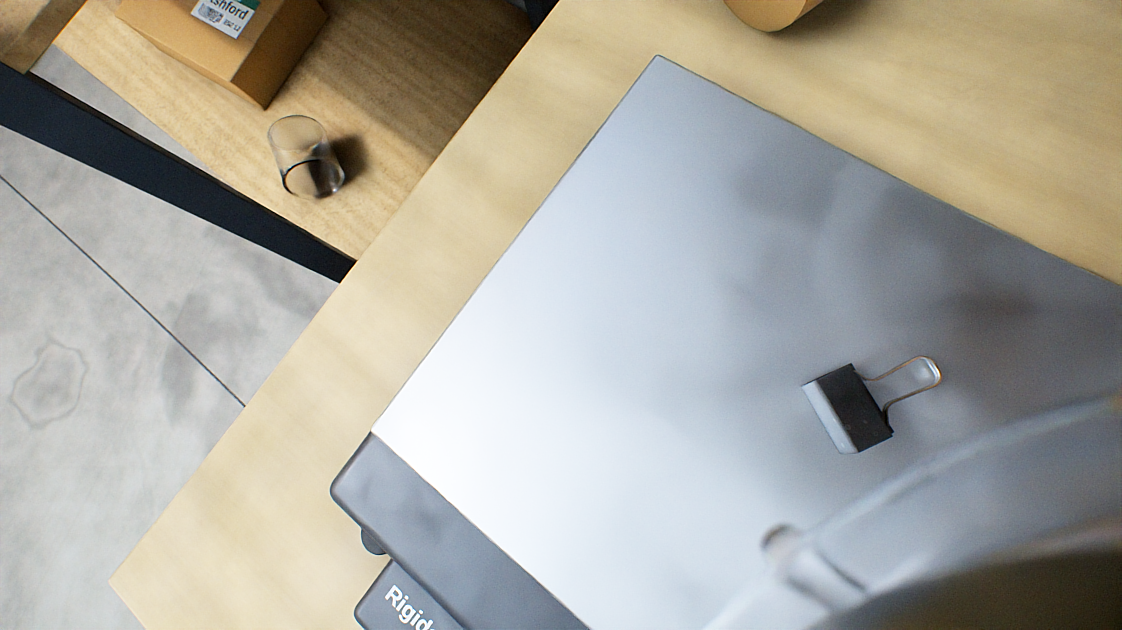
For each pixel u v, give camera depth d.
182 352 1.422
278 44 0.770
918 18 0.293
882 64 0.292
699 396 0.231
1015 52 0.280
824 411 0.209
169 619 0.311
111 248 1.535
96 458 1.409
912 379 0.216
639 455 0.231
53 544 1.383
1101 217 0.258
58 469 1.424
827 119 0.292
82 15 0.915
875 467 0.212
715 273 0.239
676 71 0.262
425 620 0.251
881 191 0.232
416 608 0.253
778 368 0.226
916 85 0.287
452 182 0.330
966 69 0.283
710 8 0.319
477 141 0.332
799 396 0.223
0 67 0.309
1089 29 0.276
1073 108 0.270
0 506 1.434
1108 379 0.204
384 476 0.259
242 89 0.760
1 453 1.467
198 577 0.313
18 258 1.590
